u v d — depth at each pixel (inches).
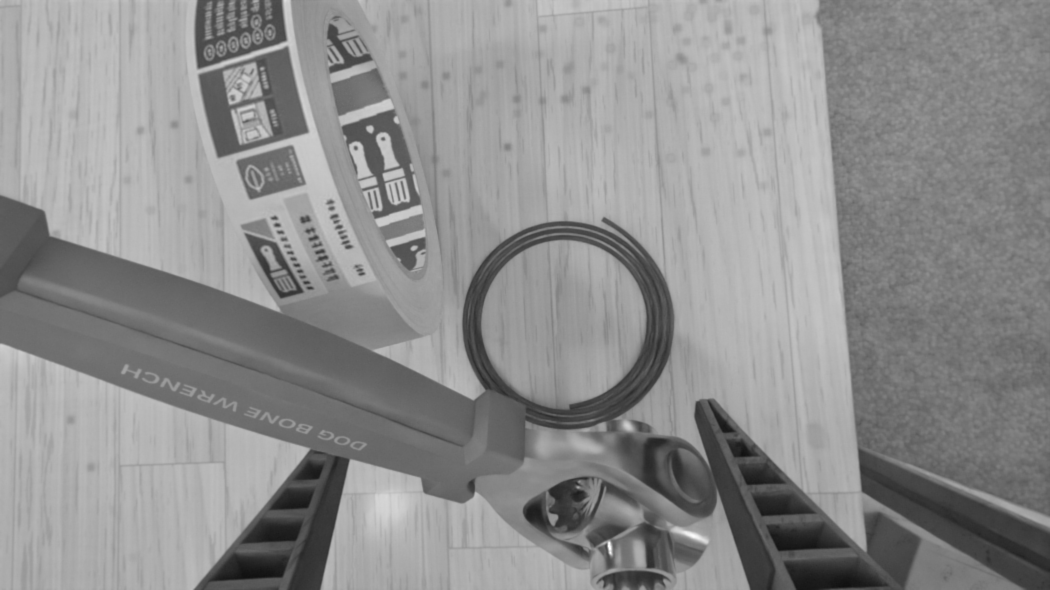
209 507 10.12
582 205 9.97
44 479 10.39
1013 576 17.37
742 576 9.36
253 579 5.25
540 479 6.76
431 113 10.29
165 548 10.13
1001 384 37.26
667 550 6.92
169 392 5.41
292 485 6.20
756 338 9.59
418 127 10.29
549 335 9.86
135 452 10.29
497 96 10.21
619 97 10.04
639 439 6.83
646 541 6.85
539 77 10.18
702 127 9.90
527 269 9.97
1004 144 38.22
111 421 10.37
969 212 38.11
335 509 6.34
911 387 37.66
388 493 9.90
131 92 10.76
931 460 37.27
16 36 11.01
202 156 10.57
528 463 6.52
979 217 38.04
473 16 10.35
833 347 9.49
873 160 38.80
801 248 9.64
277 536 5.96
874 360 37.94
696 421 7.14
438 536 9.78
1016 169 38.06
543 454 6.50
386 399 5.73
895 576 28.66
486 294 9.95
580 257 9.91
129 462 10.29
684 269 9.76
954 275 37.92
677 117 9.94
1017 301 37.51
